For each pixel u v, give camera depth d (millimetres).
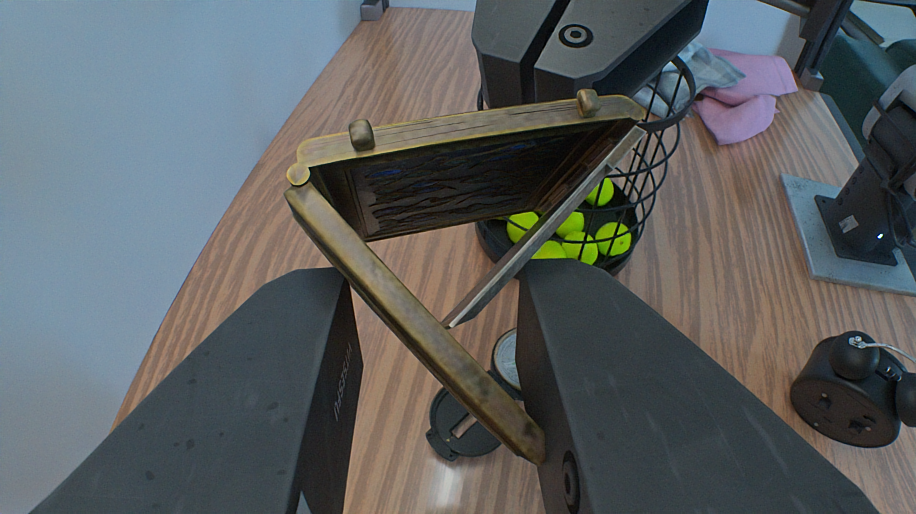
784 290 406
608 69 106
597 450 53
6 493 231
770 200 480
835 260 415
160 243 372
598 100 79
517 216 412
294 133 543
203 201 426
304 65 575
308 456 57
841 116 606
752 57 615
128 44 289
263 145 518
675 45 131
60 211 259
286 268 423
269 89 506
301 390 62
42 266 249
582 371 65
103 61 270
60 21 229
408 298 73
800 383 299
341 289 84
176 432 55
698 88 561
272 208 469
